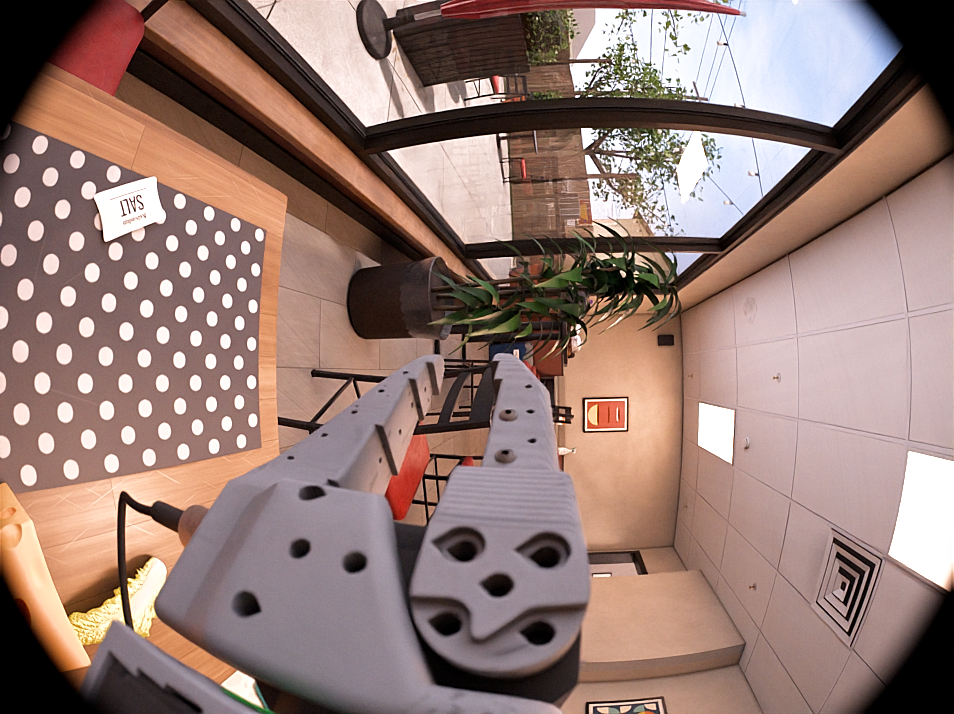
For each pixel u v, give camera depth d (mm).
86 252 161
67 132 120
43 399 129
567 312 1700
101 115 144
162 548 210
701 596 3332
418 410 110
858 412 1514
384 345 2354
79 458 153
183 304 257
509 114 1227
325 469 73
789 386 2391
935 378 876
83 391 163
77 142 132
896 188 1003
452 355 3804
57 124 109
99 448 171
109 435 181
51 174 117
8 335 103
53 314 138
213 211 281
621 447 5543
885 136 719
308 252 1589
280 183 1359
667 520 5329
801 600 1725
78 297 158
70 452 146
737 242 2274
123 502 69
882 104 605
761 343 2884
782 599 1982
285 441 1415
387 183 1651
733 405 3522
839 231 1598
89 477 158
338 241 1831
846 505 1510
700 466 4473
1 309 96
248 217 330
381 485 90
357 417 90
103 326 181
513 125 1229
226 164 289
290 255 1465
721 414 3829
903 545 908
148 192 205
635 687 2410
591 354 5691
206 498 269
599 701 2297
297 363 1522
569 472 5683
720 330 3876
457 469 59
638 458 5481
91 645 112
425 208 2052
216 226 287
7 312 101
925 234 859
